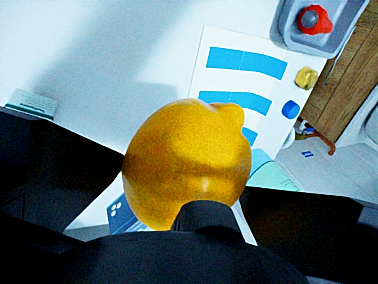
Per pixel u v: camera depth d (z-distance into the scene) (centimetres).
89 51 17.5
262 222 9.5
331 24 23.9
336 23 26.2
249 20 21.9
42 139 5.4
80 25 15.9
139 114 23.8
